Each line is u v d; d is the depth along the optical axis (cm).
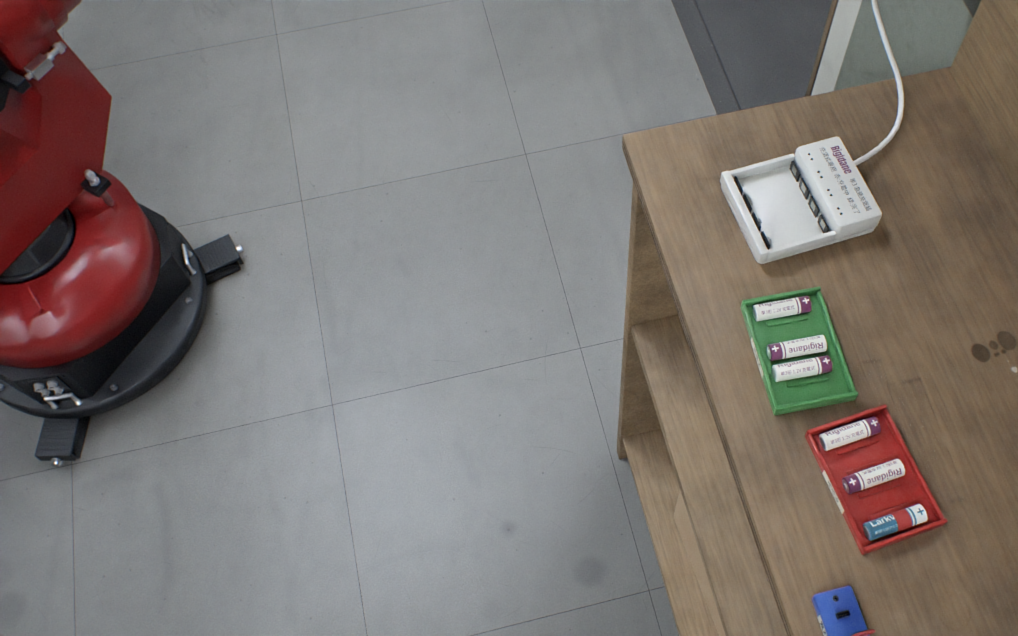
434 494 169.4
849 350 86.0
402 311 185.7
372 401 177.4
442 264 190.2
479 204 196.3
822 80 135.6
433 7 220.4
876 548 77.6
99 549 166.0
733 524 116.1
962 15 98.2
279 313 185.9
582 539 165.5
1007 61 90.0
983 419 82.9
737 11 218.4
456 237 192.9
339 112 207.3
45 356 159.7
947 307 87.8
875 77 119.8
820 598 75.3
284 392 178.5
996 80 92.3
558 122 205.2
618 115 205.8
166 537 166.8
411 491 169.7
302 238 193.3
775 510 79.7
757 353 85.0
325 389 178.7
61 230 158.8
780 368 83.5
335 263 190.6
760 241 88.6
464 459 172.2
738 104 206.6
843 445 81.8
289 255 191.6
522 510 167.9
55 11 138.3
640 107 206.7
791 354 84.5
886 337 86.5
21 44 136.6
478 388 178.3
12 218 148.8
